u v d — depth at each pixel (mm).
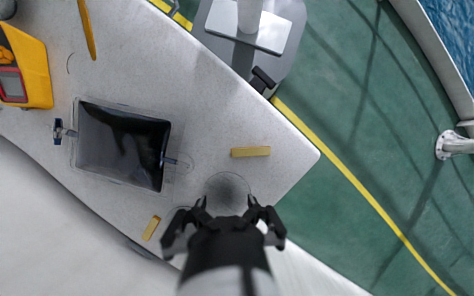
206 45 456
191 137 226
